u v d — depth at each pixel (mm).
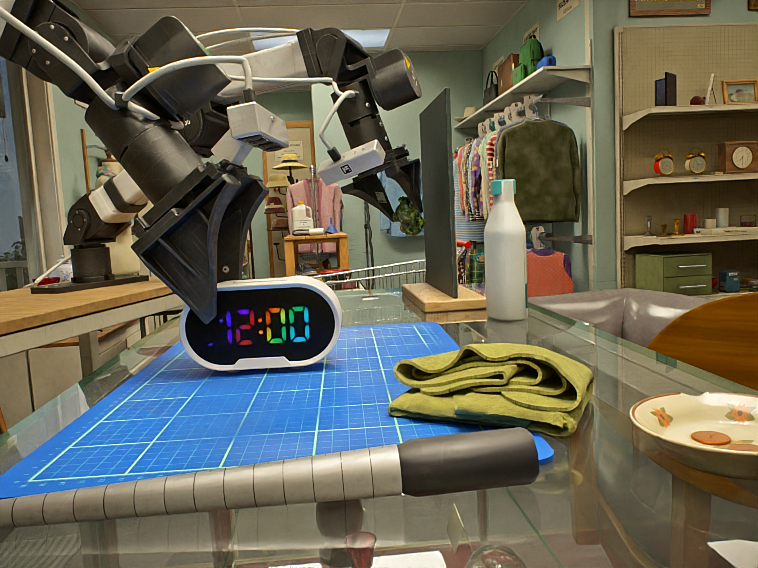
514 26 5250
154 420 438
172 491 293
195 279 535
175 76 534
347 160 840
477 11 5086
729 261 3992
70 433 419
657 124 3860
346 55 884
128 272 4212
